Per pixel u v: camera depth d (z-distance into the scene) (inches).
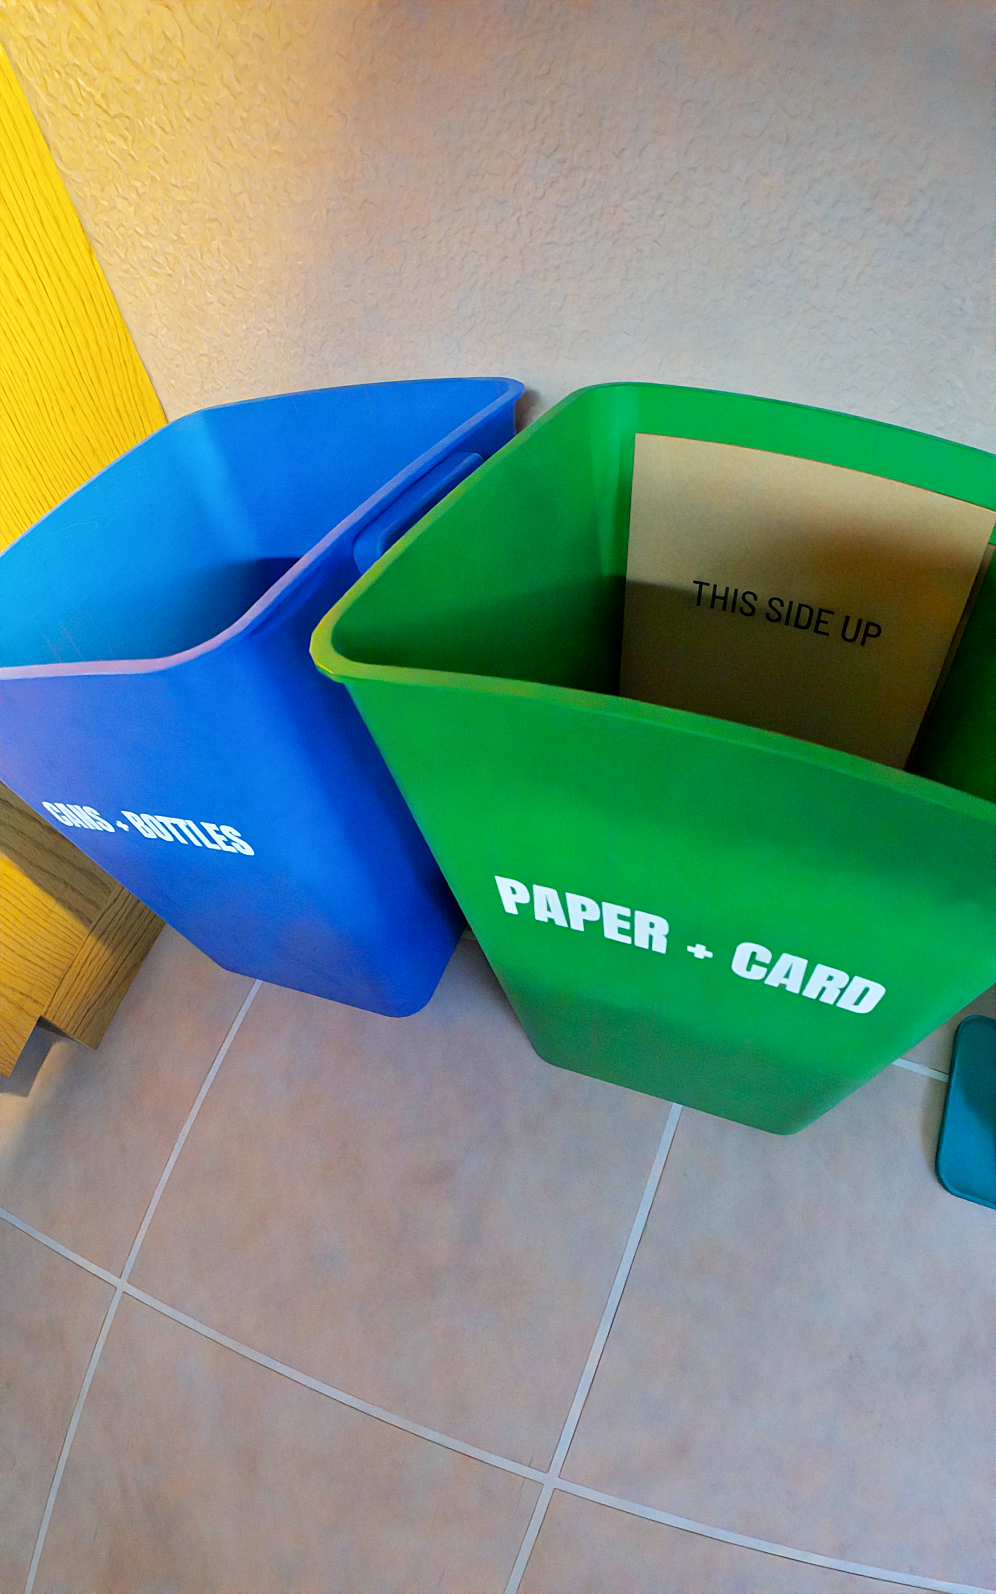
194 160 8.46
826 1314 23.32
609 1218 24.66
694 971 15.43
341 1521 21.67
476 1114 26.02
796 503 14.61
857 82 5.87
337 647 9.59
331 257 11.24
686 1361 23.06
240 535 19.92
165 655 20.06
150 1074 27.17
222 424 15.69
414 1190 25.22
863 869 10.09
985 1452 21.46
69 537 14.35
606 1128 25.67
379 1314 23.89
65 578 14.99
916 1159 24.84
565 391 14.81
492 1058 26.68
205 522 18.61
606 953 16.03
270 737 12.35
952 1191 24.01
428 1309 23.90
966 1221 24.04
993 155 6.30
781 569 16.47
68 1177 25.90
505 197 9.48
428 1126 25.95
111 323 12.50
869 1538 20.84
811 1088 19.64
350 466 17.03
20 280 9.47
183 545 18.33
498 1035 26.96
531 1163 25.37
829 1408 22.33
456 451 12.72
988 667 16.75
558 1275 24.12
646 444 14.30
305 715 12.83
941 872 9.42
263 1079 26.83
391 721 10.14
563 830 11.86
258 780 13.22
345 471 17.23
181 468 16.45
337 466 17.07
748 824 10.10
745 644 18.96
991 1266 23.48
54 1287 24.45
